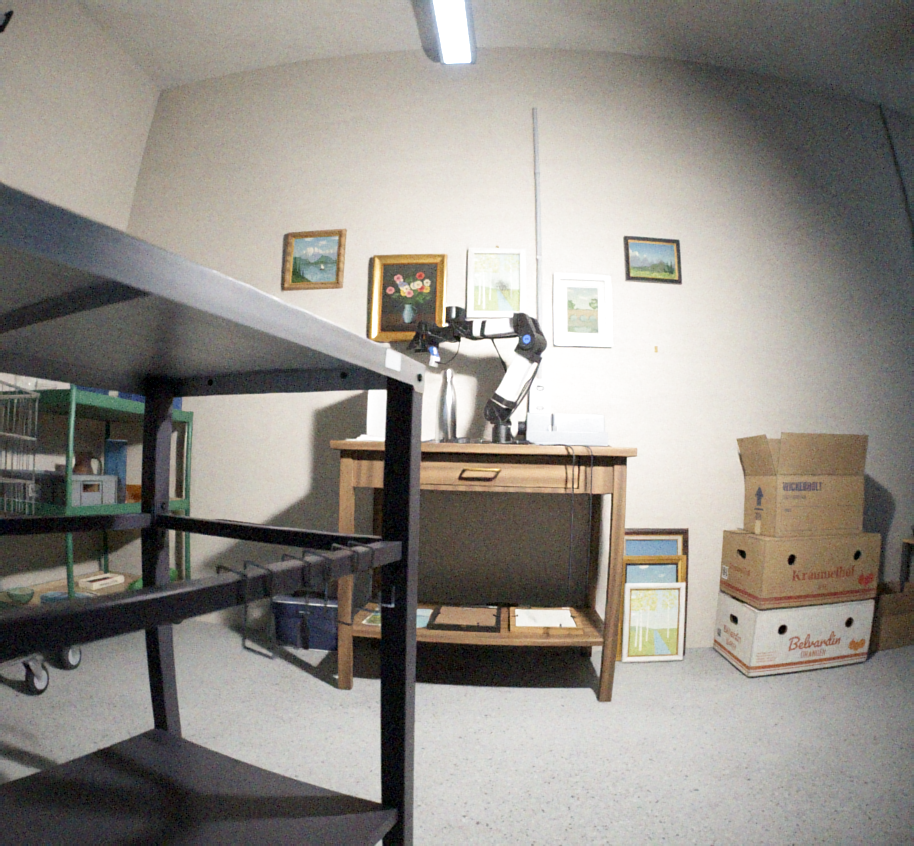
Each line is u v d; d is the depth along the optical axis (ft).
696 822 3.065
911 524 6.901
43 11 5.055
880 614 5.925
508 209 7.778
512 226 7.759
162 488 3.226
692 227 7.508
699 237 7.491
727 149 7.509
